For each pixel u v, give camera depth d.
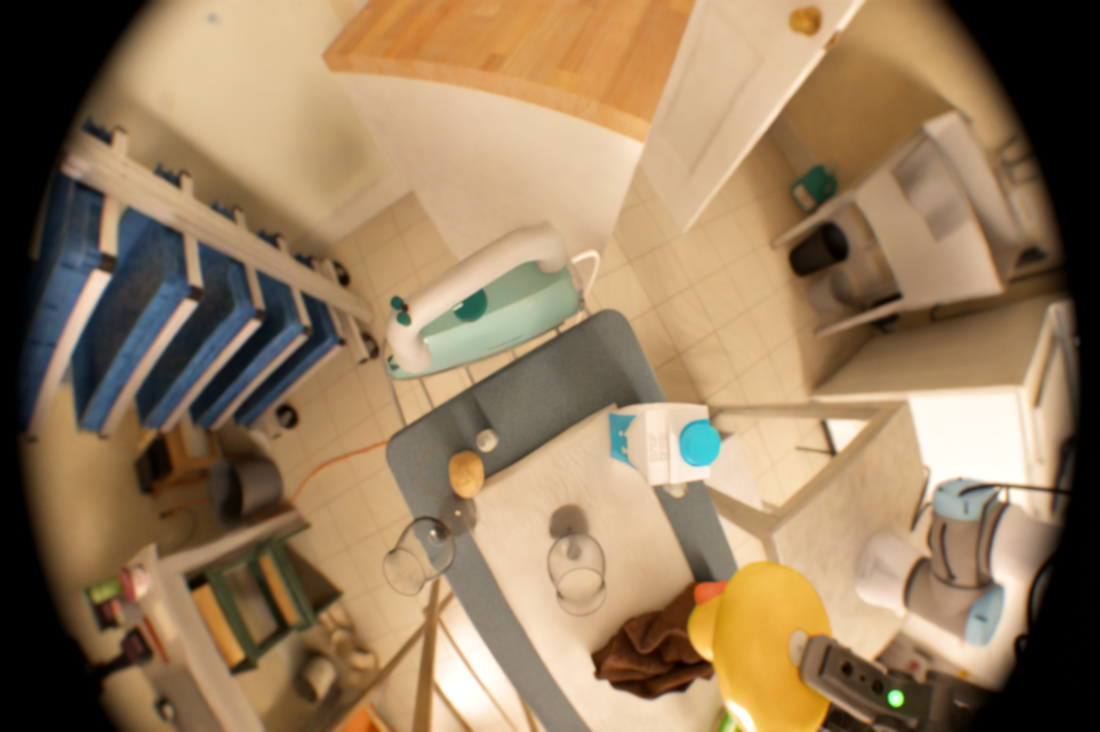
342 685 1.149
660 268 1.278
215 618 0.661
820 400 1.132
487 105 0.407
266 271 0.663
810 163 1.206
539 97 0.364
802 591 0.105
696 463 0.211
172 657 0.454
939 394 0.586
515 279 0.315
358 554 1.200
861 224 1.111
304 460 1.226
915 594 0.246
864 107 0.803
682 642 0.304
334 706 1.096
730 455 0.911
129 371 0.389
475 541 0.354
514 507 0.353
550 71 0.343
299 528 1.129
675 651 0.301
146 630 0.457
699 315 1.265
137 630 0.441
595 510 0.353
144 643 0.438
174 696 0.442
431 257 1.282
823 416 0.568
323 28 0.527
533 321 0.336
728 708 0.091
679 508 0.356
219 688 0.502
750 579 0.115
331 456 1.228
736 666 0.093
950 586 0.195
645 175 1.308
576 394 0.365
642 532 0.352
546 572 0.348
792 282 1.277
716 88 0.707
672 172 1.117
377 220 1.297
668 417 0.226
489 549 0.350
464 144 0.519
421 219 1.295
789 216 1.301
